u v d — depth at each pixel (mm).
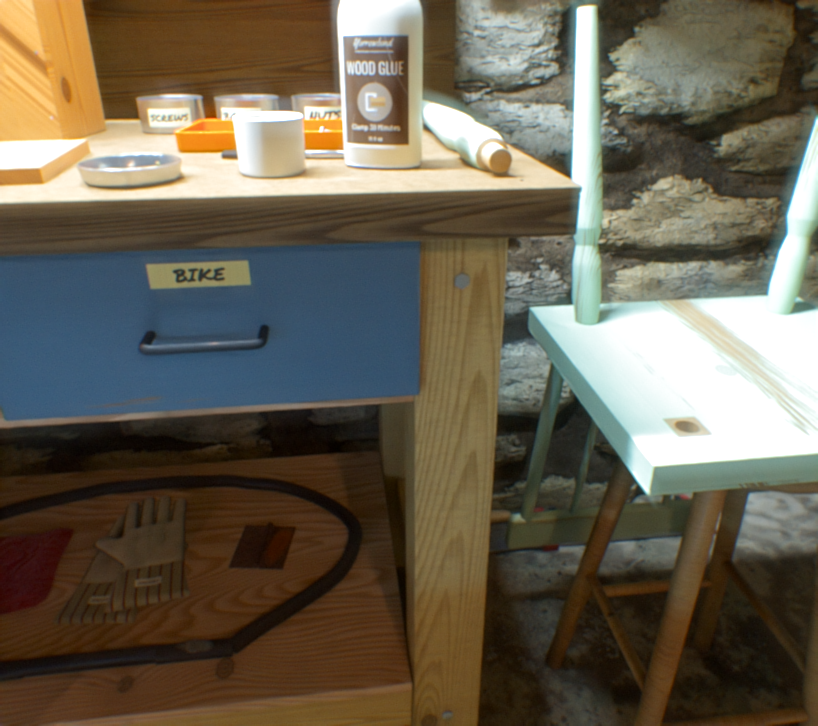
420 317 629
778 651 1192
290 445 1406
